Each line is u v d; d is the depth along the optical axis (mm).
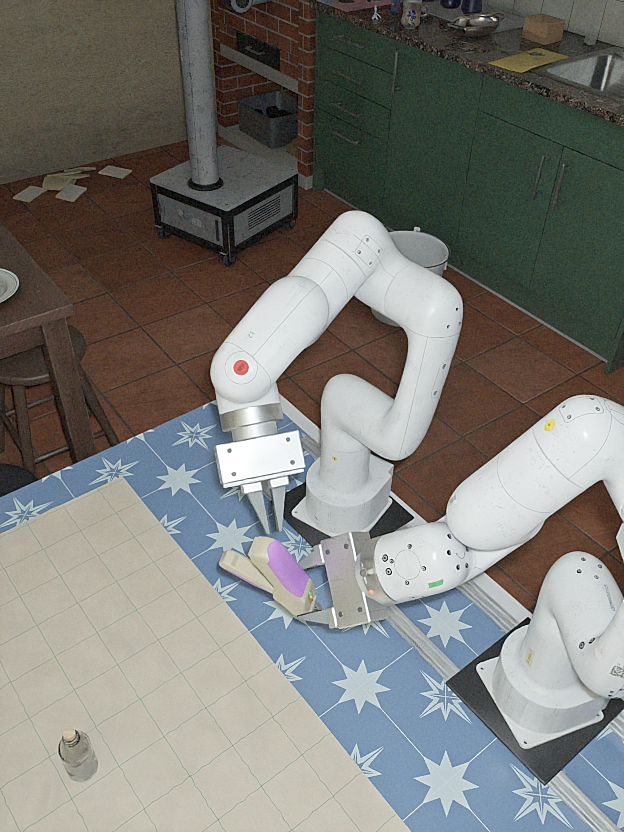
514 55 2804
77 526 1292
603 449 685
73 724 1031
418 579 795
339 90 3494
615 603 832
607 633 749
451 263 3419
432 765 1001
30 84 3786
